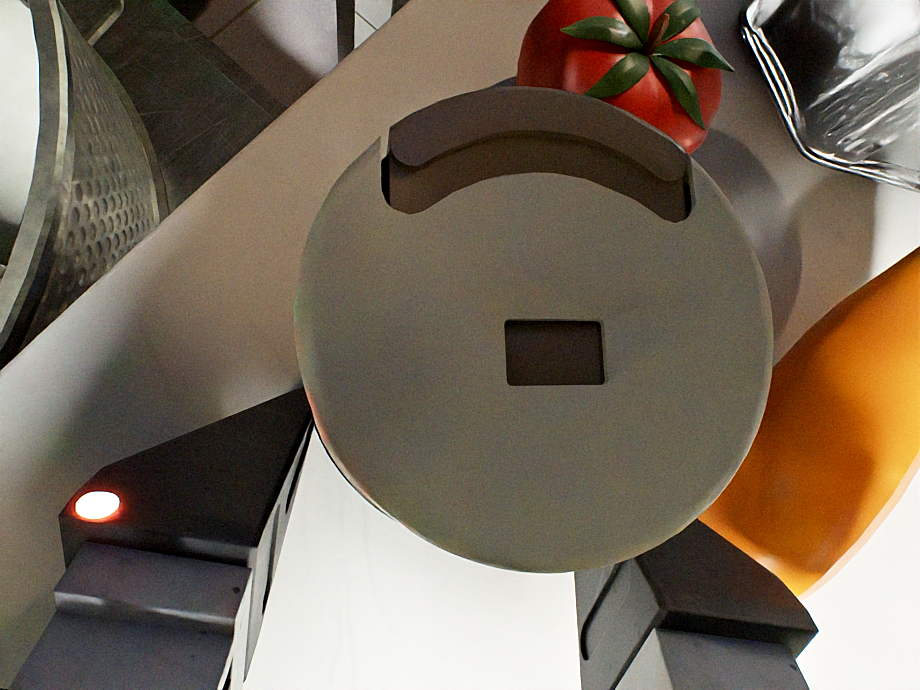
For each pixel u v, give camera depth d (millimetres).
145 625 79
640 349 70
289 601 159
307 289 66
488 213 70
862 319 150
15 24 538
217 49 661
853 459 142
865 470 141
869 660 183
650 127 76
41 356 159
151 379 163
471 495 64
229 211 175
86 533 82
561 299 70
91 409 159
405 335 66
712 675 87
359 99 188
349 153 184
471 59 197
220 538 83
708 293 73
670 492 68
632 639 97
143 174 543
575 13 157
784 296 200
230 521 86
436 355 66
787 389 154
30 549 151
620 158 76
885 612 187
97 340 162
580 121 75
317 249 66
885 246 211
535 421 67
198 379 165
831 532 143
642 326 71
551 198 72
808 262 204
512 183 72
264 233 175
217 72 621
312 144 182
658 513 67
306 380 64
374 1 685
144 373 163
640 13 158
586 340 72
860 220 211
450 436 65
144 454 98
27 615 148
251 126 617
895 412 141
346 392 64
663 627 92
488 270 69
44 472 155
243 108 619
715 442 70
